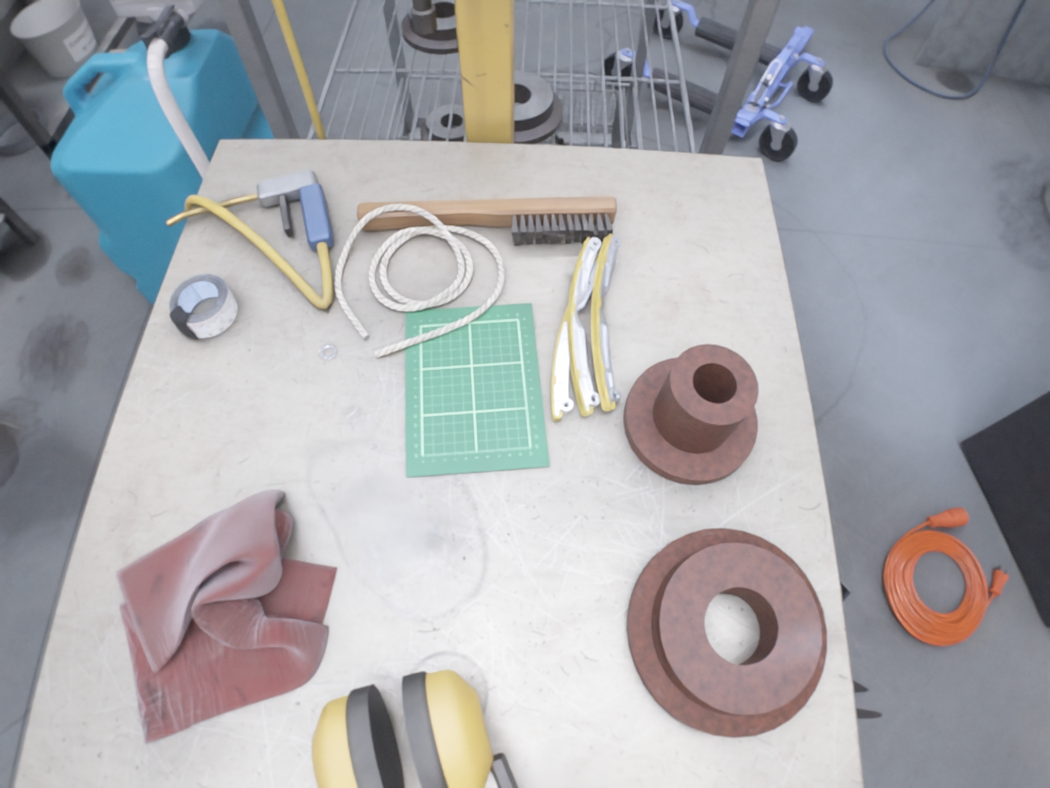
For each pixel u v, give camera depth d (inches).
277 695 17.89
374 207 25.33
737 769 17.22
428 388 22.61
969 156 77.57
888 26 90.92
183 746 17.16
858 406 60.19
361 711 15.13
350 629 18.90
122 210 49.52
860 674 48.86
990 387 61.44
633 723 17.82
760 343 23.86
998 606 51.24
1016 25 78.42
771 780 17.07
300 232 25.99
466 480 21.18
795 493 21.13
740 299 24.78
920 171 75.74
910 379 61.69
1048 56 82.01
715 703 16.68
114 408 58.71
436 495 20.93
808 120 79.32
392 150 28.27
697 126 77.98
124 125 43.96
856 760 17.27
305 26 87.05
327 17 88.08
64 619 18.66
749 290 24.99
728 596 19.54
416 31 24.94
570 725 17.78
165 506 20.51
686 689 17.00
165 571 19.40
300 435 21.81
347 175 27.52
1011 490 52.26
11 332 62.57
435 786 14.50
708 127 33.94
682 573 18.33
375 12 88.63
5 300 64.49
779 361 23.51
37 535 52.73
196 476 21.03
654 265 25.46
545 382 22.93
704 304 24.63
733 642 18.89
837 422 59.36
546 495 20.99
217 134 47.08
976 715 47.10
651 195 27.23
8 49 83.15
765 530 20.53
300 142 28.50
